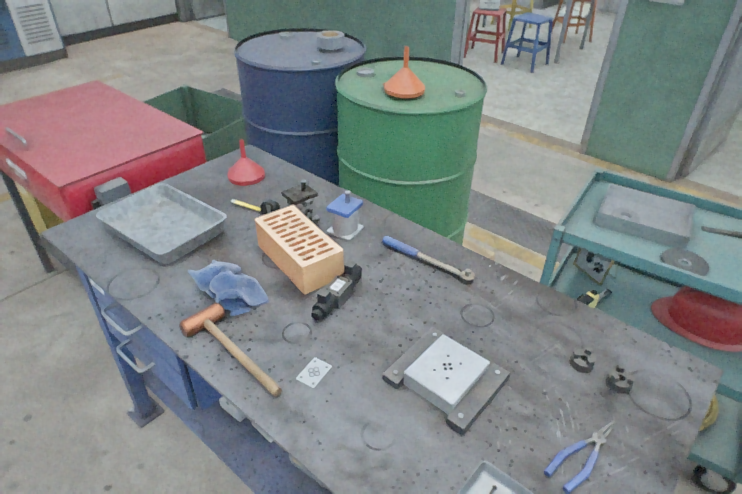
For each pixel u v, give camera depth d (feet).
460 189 6.947
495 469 3.066
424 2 13.394
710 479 5.828
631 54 10.828
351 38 8.244
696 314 5.551
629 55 10.861
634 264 4.919
